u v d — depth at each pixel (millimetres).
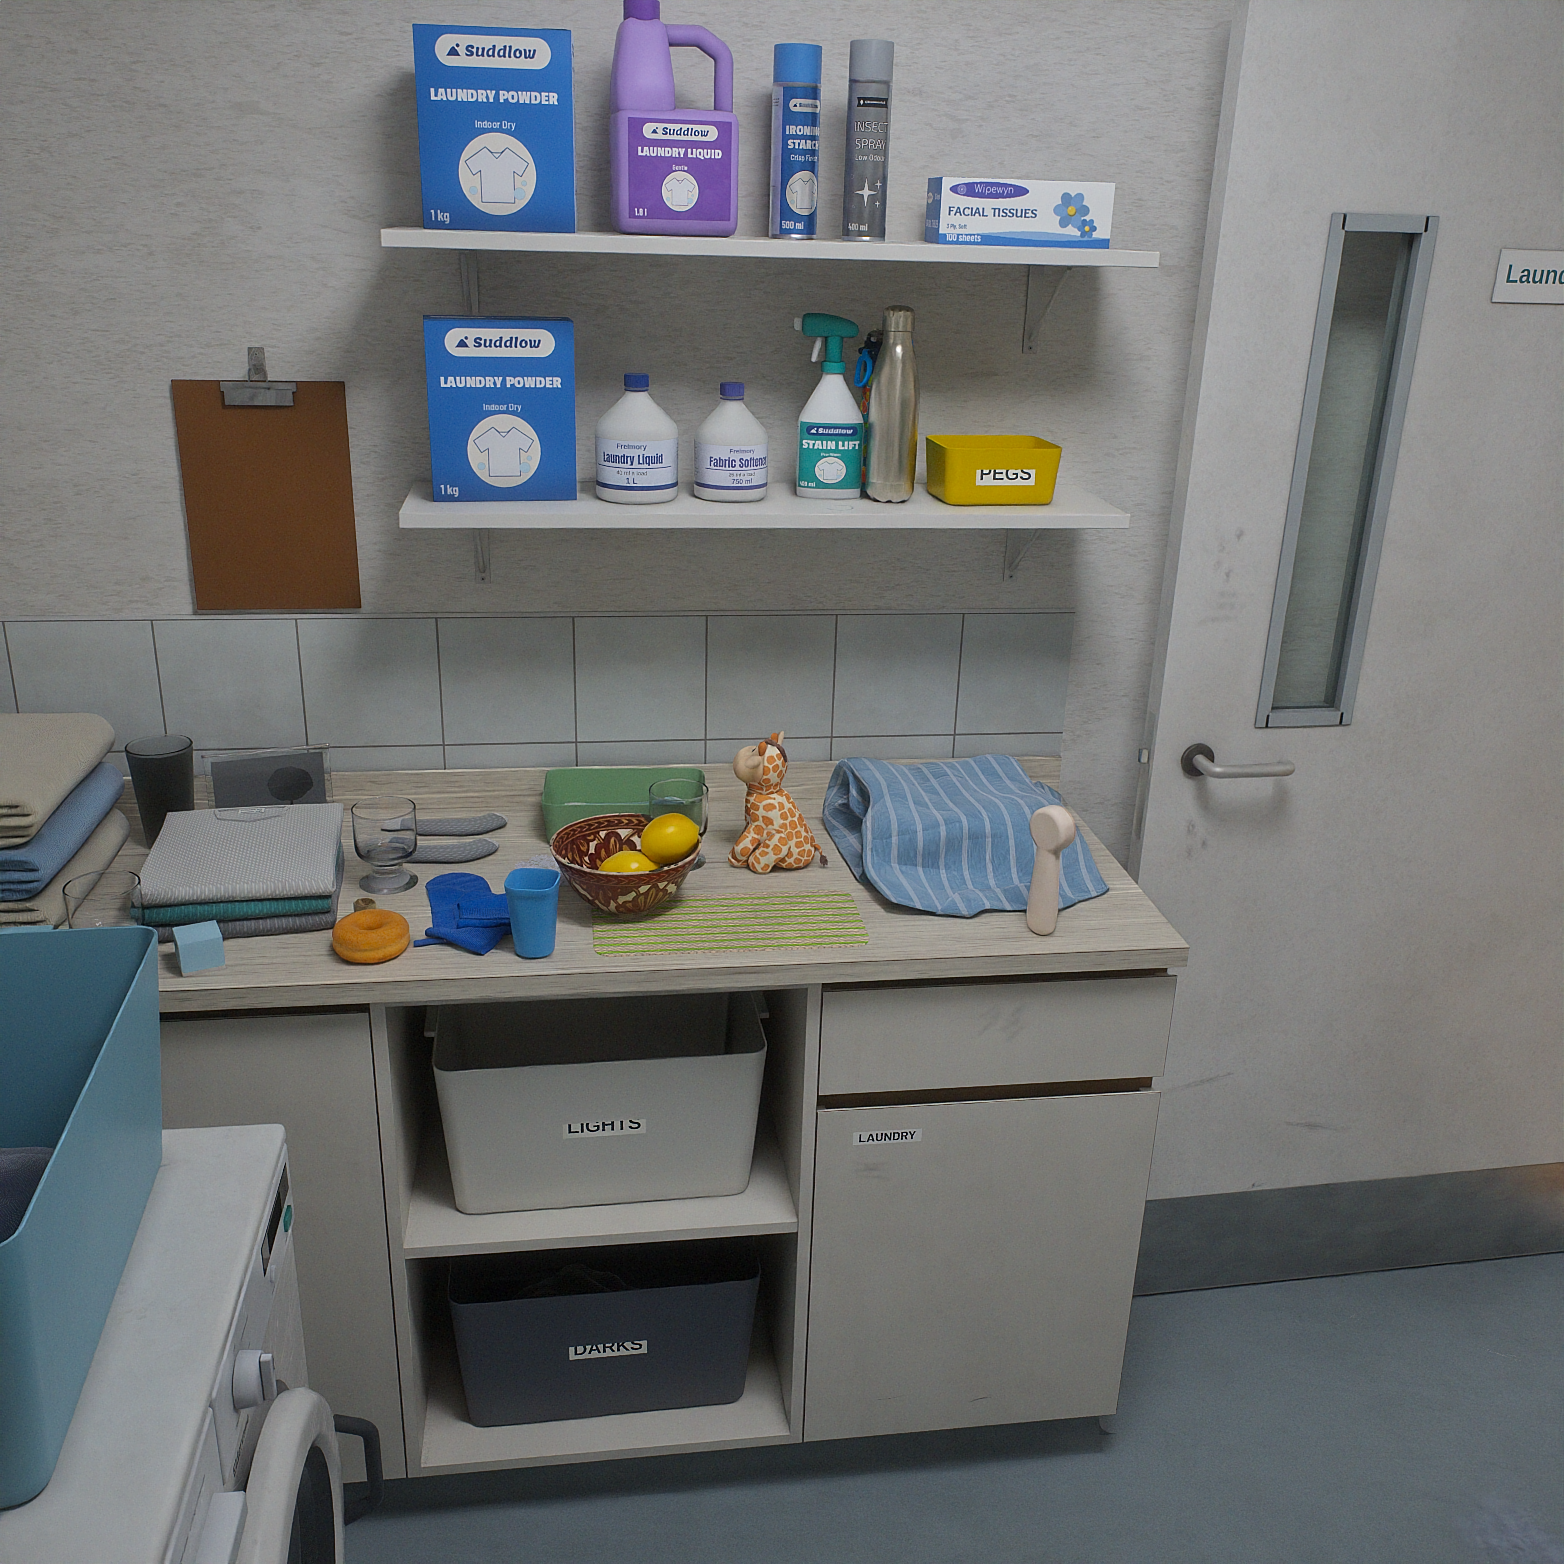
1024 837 2086
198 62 1902
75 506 2074
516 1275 2458
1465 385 2122
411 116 1959
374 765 2268
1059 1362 2191
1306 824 2341
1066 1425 2318
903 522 2006
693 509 1988
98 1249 1264
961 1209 2063
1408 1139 2615
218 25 1890
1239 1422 2371
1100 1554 2129
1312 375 2071
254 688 2199
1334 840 2361
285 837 1998
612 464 1988
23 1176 1386
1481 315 2088
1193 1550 2140
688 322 2103
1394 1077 2559
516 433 1973
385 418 2091
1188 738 2248
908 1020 1940
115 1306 1327
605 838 2045
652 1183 2049
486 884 2043
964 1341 2150
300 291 2016
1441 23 1934
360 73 1932
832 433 2052
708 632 2268
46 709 2166
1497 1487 2264
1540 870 2455
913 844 2062
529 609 2218
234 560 2120
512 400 1956
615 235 1858
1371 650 2250
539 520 1935
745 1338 2168
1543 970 2532
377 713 2239
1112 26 2043
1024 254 1902
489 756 2289
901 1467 2264
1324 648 2431
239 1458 1374
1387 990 2488
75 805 1930
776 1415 2200
